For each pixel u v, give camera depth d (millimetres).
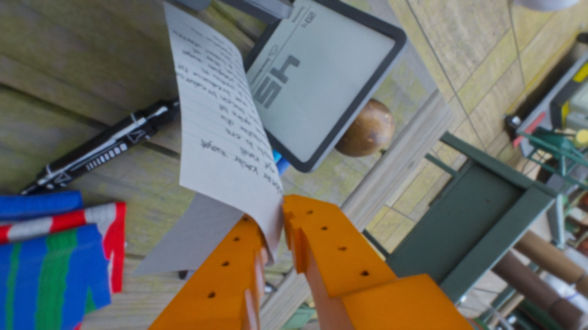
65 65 163
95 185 205
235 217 140
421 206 2348
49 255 179
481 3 1473
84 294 219
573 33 2129
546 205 573
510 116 2231
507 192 644
